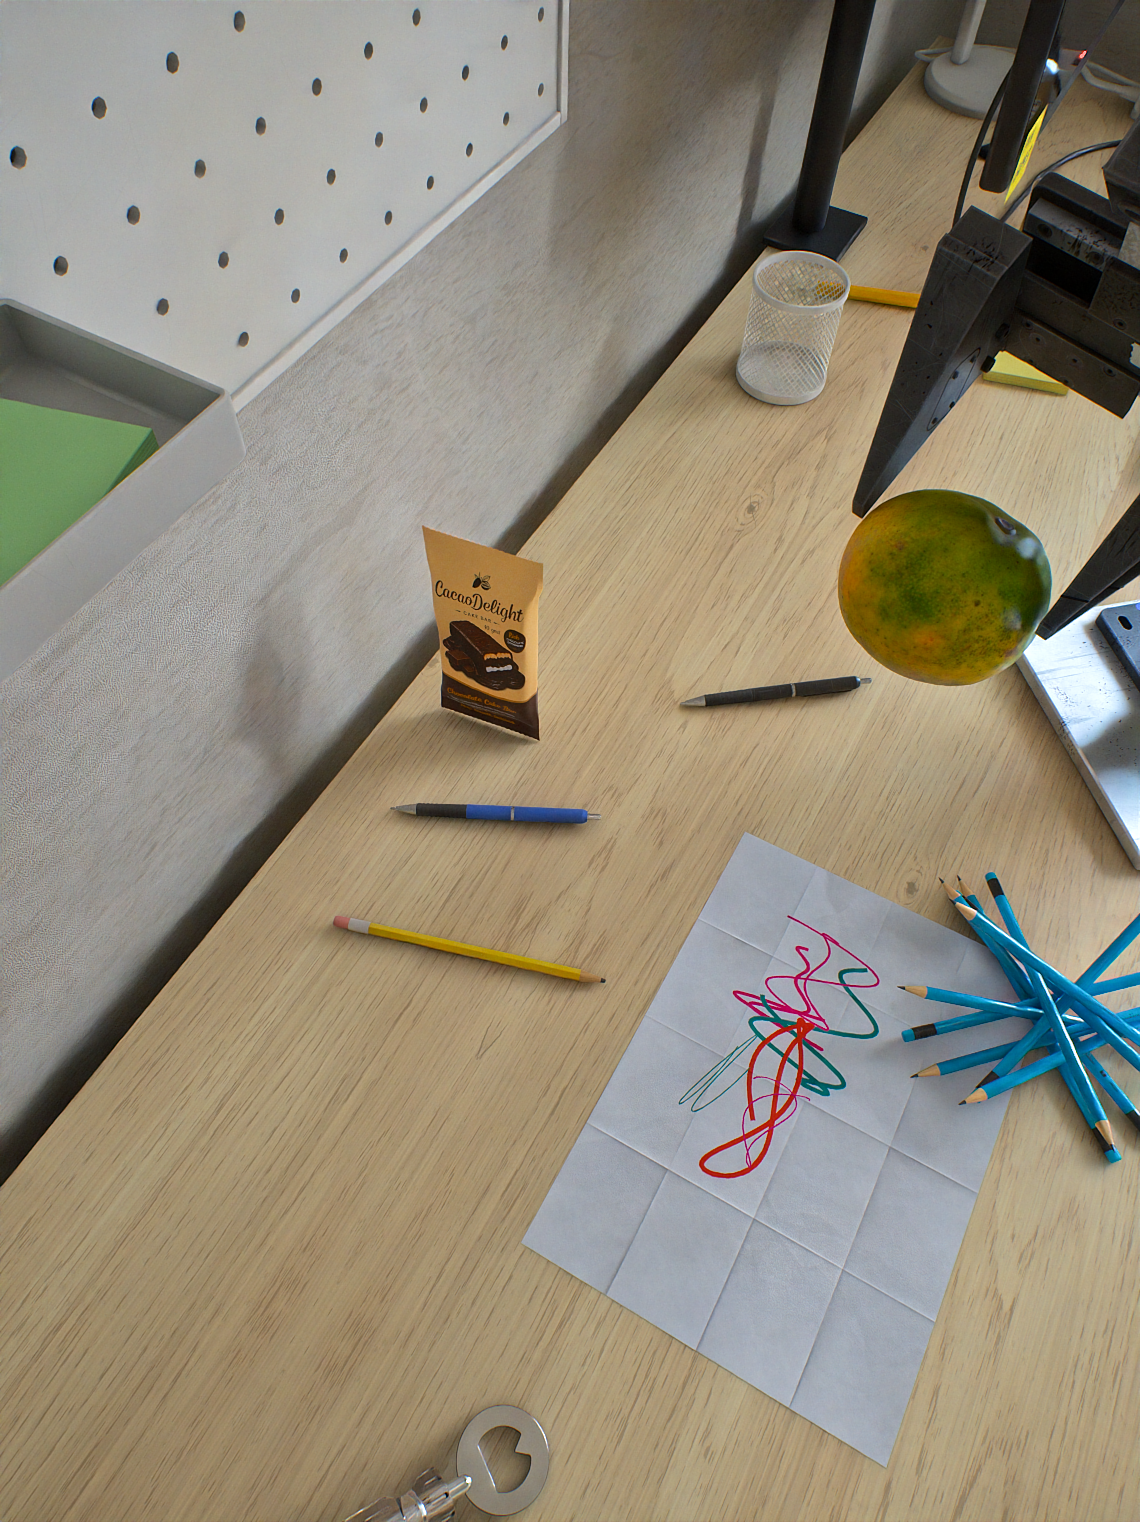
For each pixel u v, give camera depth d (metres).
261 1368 0.555
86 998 0.651
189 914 0.717
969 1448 0.543
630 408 1.049
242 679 0.653
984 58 1.309
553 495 0.969
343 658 0.753
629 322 0.953
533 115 0.622
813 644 0.825
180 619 0.576
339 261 0.524
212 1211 0.595
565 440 0.939
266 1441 0.538
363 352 0.619
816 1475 0.535
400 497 0.728
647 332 1.002
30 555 0.322
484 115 0.579
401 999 0.664
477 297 0.705
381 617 0.777
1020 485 0.926
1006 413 0.977
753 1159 0.617
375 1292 0.575
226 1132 0.619
